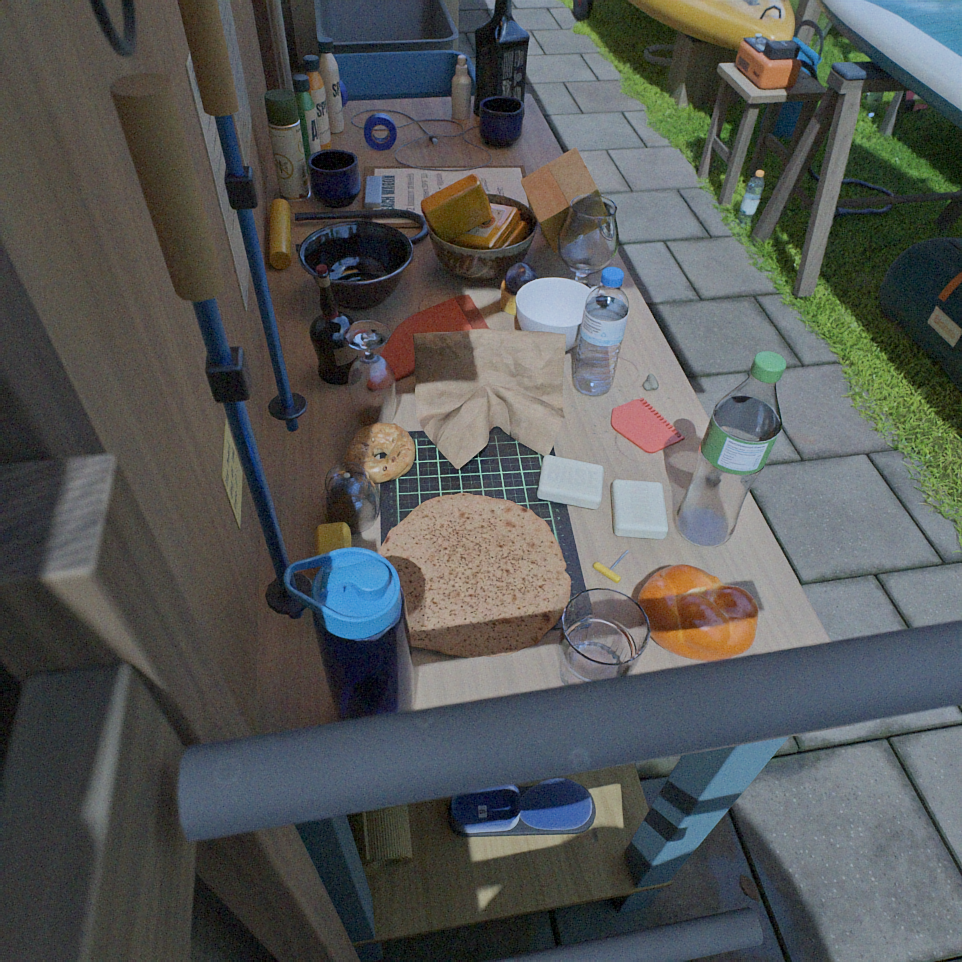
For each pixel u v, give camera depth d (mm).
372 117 1439
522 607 779
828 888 1402
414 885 1223
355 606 546
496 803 1299
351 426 961
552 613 775
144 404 456
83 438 282
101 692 245
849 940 1345
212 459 633
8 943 198
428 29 2583
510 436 952
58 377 265
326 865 852
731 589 747
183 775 262
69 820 219
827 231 2545
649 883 1219
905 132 3660
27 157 325
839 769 1553
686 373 2402
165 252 403
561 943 1330
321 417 971
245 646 684
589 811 1272
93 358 378
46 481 240
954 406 2324
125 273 448
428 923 1187
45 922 201
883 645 296
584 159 3378
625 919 1358
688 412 996
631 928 1348
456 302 1136
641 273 2772
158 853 259
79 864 211
